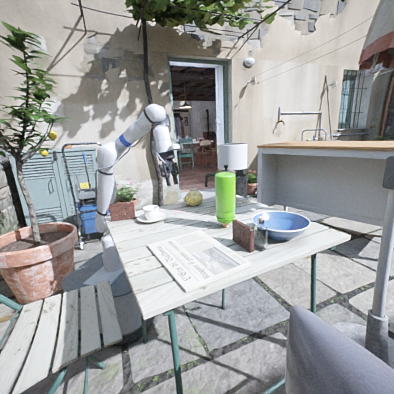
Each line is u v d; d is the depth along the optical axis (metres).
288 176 2.727
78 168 2.774
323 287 1.682
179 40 3.290
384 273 0.974
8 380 0.702
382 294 0.998
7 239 1.743
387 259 0.957
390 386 0.368
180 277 0.610
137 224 0.995
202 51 3.461
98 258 1.591
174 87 7.463
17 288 1.590
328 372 0.405
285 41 3.938
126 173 3.401
